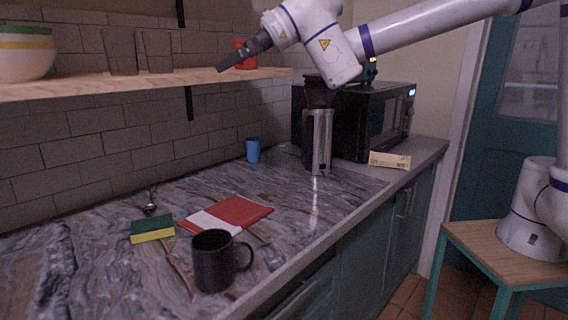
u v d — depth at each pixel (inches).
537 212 34.16
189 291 23.37
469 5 29.96
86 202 36.06
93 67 33.50
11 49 21.43
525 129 61.74
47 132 31.68
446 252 78.82
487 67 63.41
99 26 33.07
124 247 28.47
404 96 56.10
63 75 29.01
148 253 27.66
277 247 28.65
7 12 27.47
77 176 34.72
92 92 24.71
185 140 44.33
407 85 56.14
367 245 45.25
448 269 78.08
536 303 67.76
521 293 49.97
